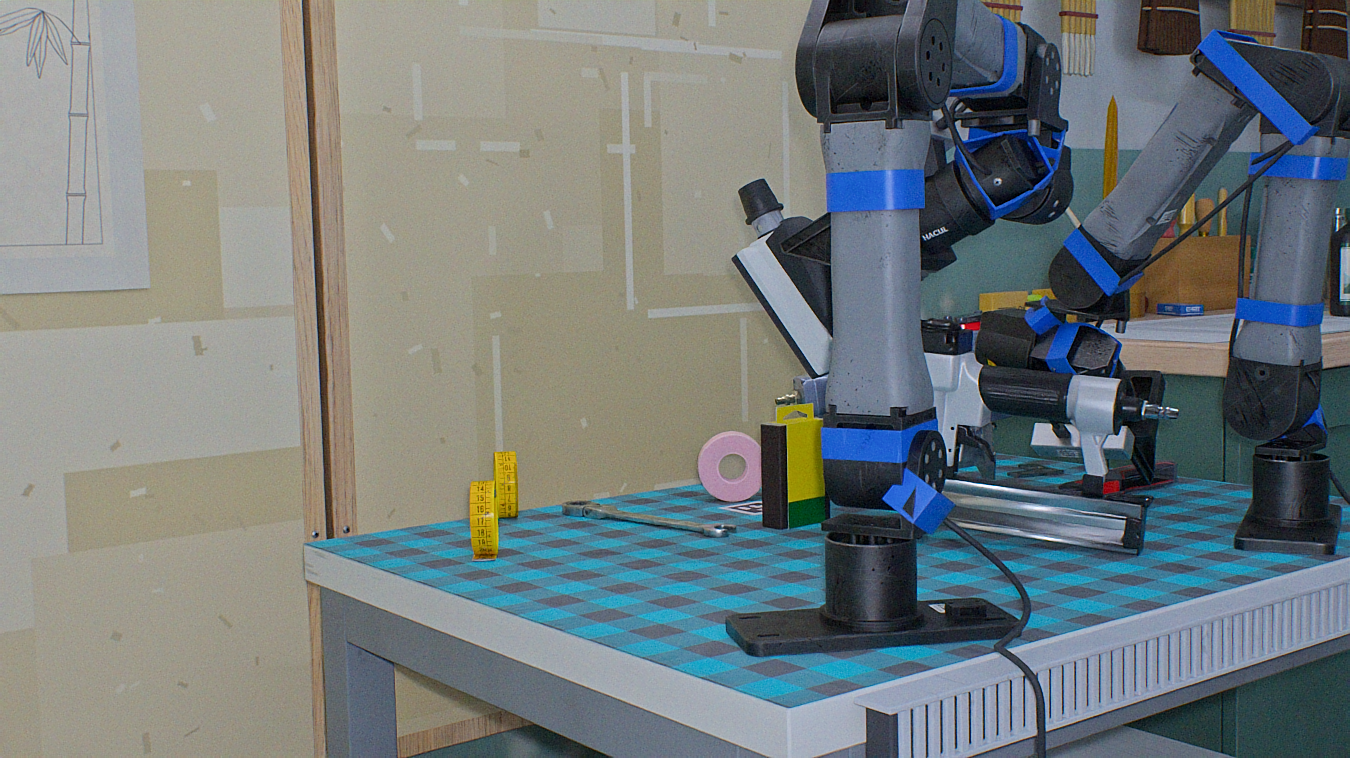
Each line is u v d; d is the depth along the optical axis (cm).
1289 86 127.8
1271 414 132.6
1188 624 106.7
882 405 101.3
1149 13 234.1
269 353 149.7
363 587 131.3
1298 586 116.6
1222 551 127.9
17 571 136.3
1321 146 127.9
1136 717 110.6
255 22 146.9
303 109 150.5
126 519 142.0
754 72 186.7
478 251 163.8
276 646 152.0
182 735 146.6
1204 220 133.8
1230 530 136.4
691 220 181.9
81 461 139.1
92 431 139.6
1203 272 235.0
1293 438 137.2
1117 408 126.0
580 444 173.7
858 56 99.3
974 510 132.7
